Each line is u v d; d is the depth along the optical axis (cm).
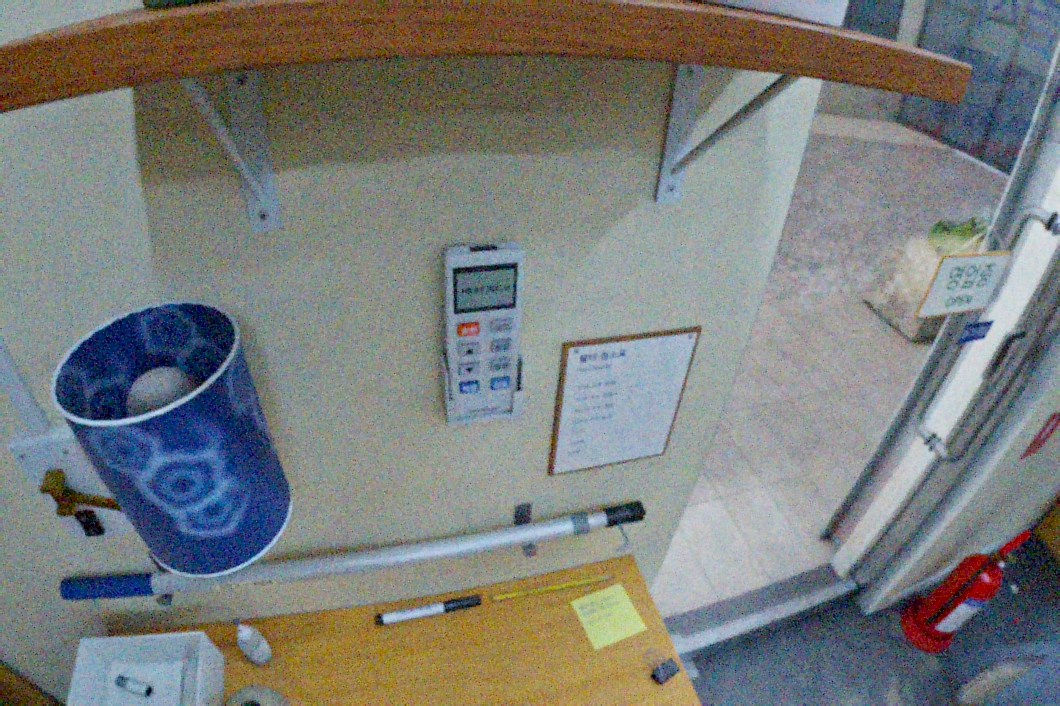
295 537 56.7
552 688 60.6
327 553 59.7
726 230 46.8
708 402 60.5
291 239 37.5
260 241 36.9
